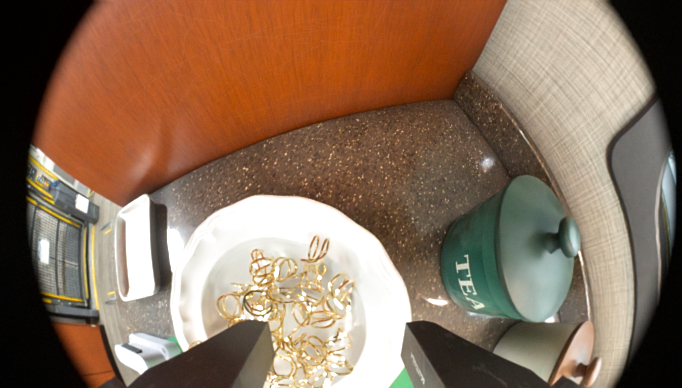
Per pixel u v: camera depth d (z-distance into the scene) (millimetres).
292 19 102
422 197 191
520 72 146
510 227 95
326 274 145
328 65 156
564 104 110
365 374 100
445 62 191
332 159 200
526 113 166
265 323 78
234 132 178
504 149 207
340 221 136
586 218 115
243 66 121
